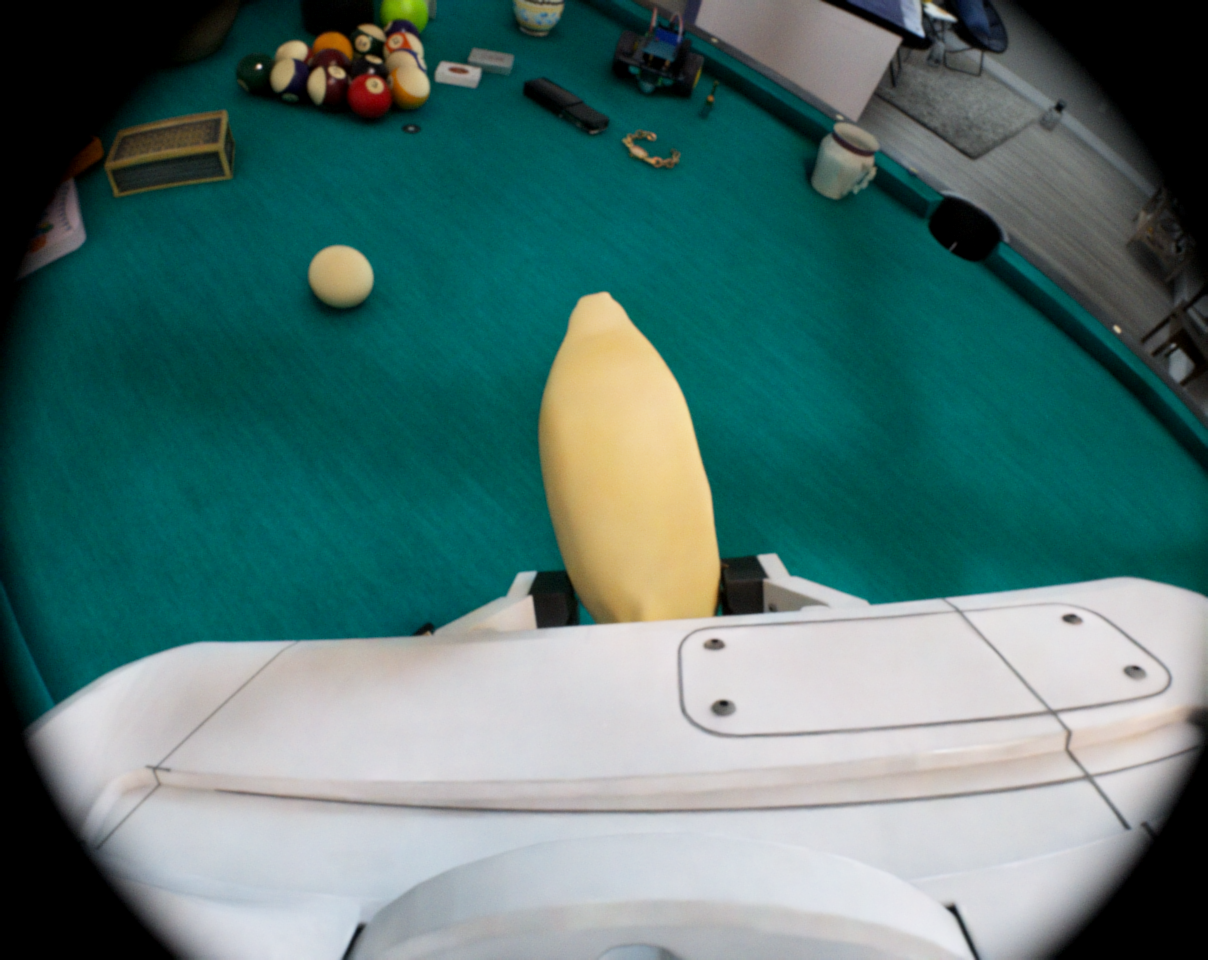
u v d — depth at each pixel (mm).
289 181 583
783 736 66
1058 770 56
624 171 725
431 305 536
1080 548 580
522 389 511
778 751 63
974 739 61
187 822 61
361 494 428
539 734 71
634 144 767
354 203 586
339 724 75
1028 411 677
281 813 63
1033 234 2727
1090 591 87
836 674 76
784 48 1346
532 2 830
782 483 526
